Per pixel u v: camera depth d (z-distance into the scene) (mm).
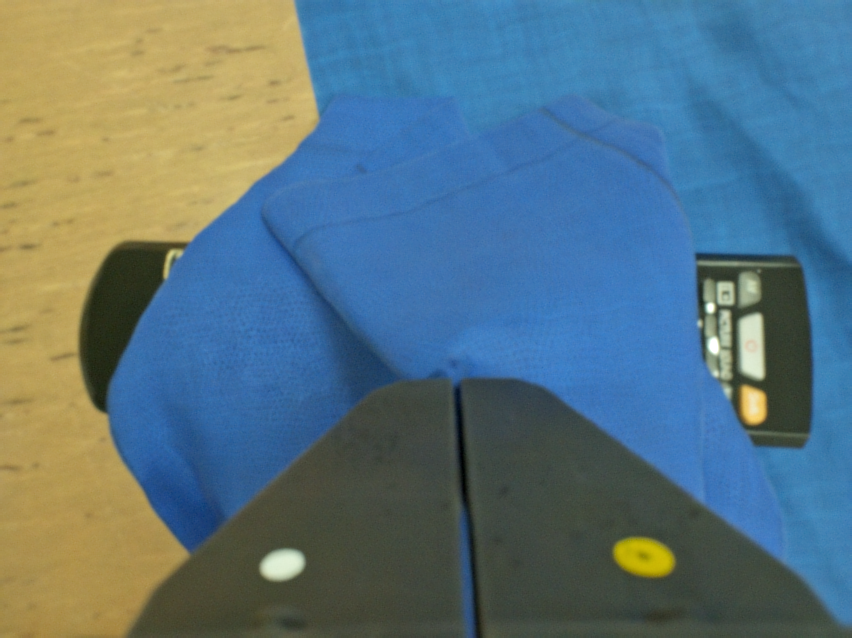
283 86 224
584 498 86
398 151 209
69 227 221
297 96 223
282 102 223
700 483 150
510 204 180
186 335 182
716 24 214
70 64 231
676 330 151
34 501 208
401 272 161
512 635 55
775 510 170
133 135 225
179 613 69
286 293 184
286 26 228
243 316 183
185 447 189
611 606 67
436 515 83
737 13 212
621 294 148
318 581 73
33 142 227
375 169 206
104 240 220
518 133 201
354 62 223
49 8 235
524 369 133
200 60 228
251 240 191
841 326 193
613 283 150
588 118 198
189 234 218
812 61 205
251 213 196
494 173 191
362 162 208
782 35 207
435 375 130
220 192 220
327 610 68
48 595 203
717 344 179
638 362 145
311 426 180
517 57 219
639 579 71
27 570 204
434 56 221
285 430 181
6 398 214
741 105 207
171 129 225
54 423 211
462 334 133
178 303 183
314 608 69
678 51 215
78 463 208
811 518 190
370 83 221
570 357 137
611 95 214
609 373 142
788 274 181
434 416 111
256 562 77
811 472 191
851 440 190
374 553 77
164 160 223
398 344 138
